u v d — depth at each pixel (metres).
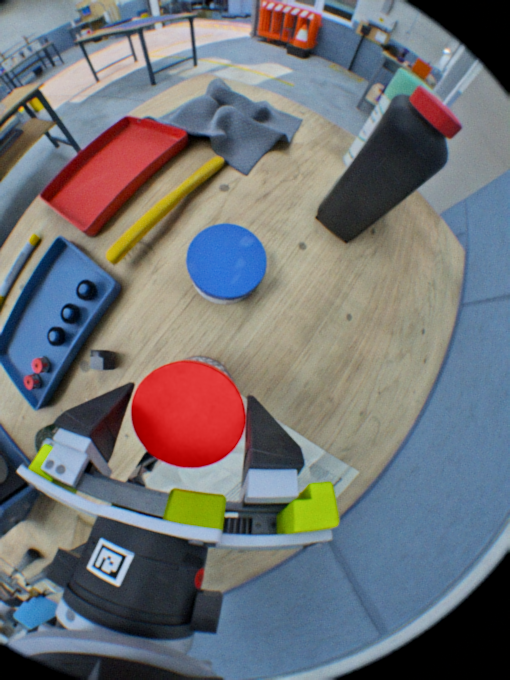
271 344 0.228
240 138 0.246
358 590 0.068
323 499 0.066
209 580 0.198
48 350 0.236
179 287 0.237
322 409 0.219
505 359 0.086
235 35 1.525
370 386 0.217
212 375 0.133
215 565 0.202
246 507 0.080
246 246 0.191
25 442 0.231
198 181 0.231
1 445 0.224
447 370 0.194
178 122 0.254
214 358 0.230
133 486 0.090
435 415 0.177
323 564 0.144
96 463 0.097
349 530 0.167
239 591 0.179
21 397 0.237
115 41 1.734
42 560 0.206
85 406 0.116
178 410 0.133
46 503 0.221
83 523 0.210
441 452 0.131
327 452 0.213
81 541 0.204
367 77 1.255
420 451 0.165
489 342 0.125
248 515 0.088
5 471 0.185
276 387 0.224
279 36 1.207
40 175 1.304
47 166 1.309
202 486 0.217
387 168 0.105
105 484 0.081
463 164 0.417
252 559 0.201
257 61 1.367
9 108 0.483
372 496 0.185
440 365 0.211
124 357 0.234
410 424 0.207
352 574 0.098
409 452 0.183
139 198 0.249
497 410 0.074
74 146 1.131
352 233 0.204
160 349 0.233
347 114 1.236
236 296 0.189
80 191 0.253
